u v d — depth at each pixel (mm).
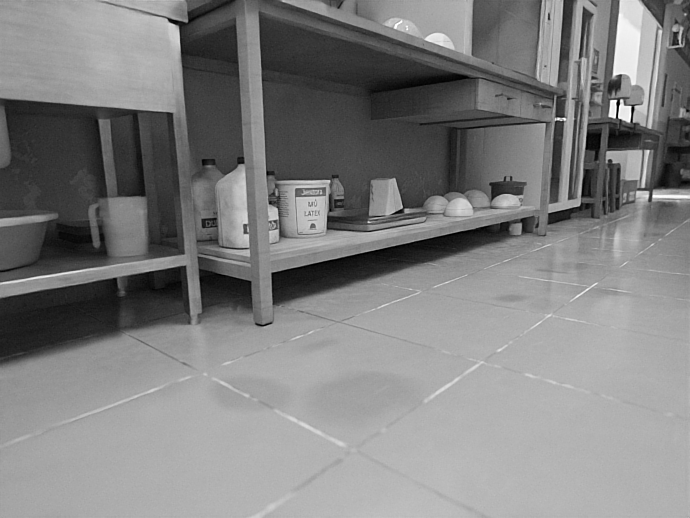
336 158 2362
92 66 990
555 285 1643
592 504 575
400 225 1922
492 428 746
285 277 1828
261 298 1231
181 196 1195
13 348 1121
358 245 1613
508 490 602
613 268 1901
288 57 1691
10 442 728
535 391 867
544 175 2746
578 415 782
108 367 1003
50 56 931
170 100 1126
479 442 709
